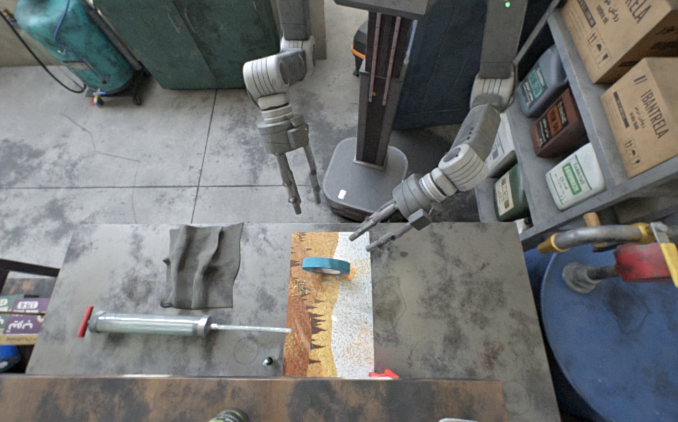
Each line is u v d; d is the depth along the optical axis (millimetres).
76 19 1673
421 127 2063
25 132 2154
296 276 831
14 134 2150
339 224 883
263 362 710
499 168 1703
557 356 758
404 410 424
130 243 882
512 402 709
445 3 1237
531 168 1316
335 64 2295
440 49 1463
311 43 785
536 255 981
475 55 1521
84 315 780
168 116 2165
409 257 841
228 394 438
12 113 2221
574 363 764
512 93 716
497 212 1707
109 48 1892
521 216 1596
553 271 848
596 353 770
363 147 1527
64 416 434
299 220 1844
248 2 1567
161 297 814
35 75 2352
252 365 755
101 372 760
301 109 2151
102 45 1845
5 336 1325
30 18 1598
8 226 1891
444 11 1282
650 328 788
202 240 877
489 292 801
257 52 1863
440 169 577
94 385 447
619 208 1220
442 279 817
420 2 608
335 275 828
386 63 1011
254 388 439
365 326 778
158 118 2162
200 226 895
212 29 1715
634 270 610
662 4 779
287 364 751
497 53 640
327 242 864
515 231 859
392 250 850
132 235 891
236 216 1867
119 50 1957
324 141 2046
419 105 1853
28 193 1972
